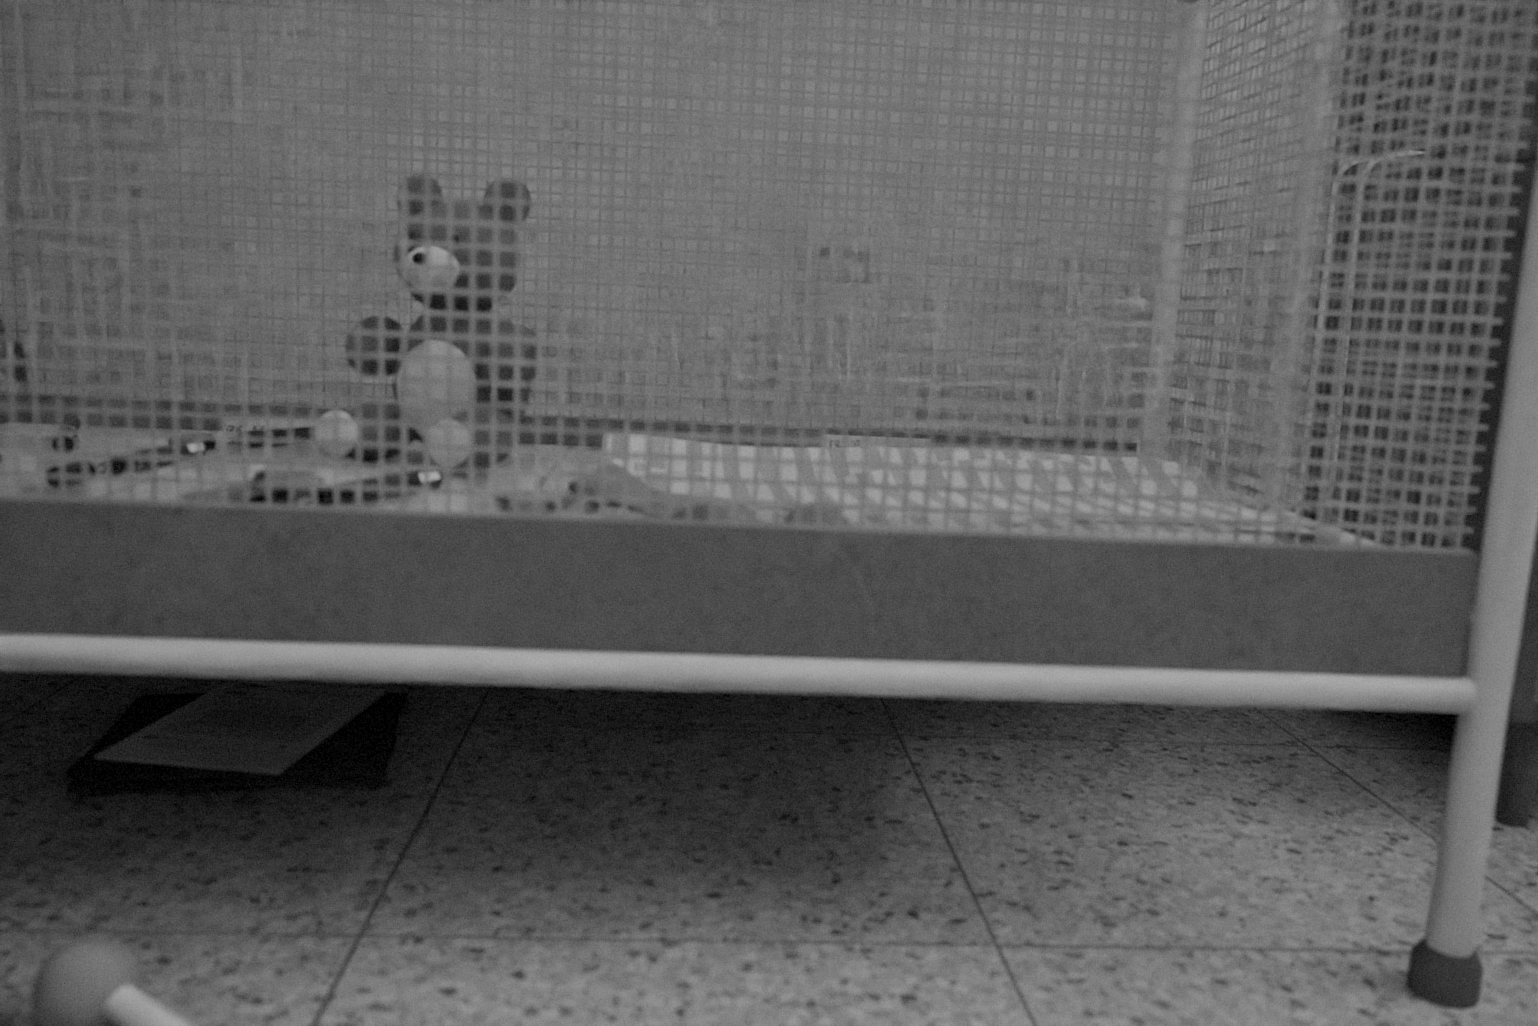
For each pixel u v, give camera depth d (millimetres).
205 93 1201
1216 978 791
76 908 807
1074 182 1313
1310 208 970
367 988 732
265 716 1100
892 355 701
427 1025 699
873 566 719
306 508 696
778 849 946
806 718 1248
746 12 1266
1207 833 1015
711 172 1289
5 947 757
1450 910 769
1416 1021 753
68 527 688
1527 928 878
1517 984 802
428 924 809
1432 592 742
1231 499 727
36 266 1265
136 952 759
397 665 703
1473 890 764
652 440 1041
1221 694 735
